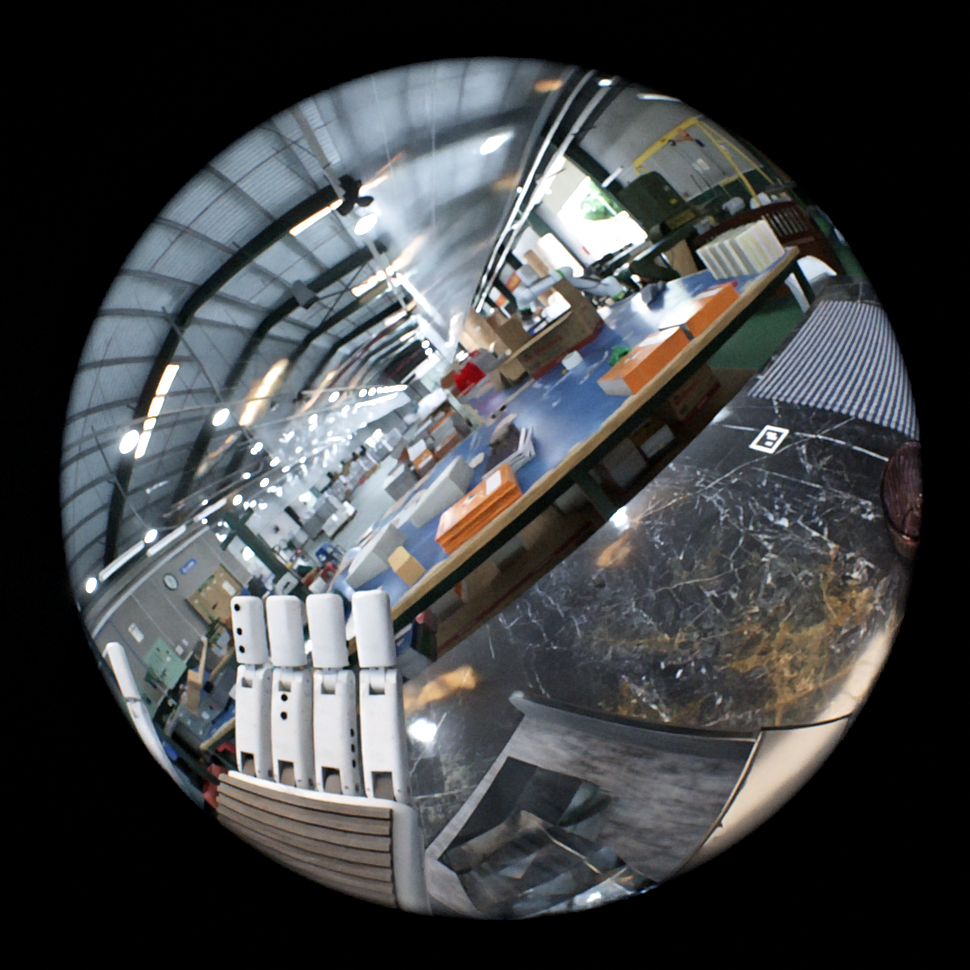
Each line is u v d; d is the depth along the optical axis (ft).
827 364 1.277
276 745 0.363
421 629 6.329
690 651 0.989
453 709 1.536
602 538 1.804
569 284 6.763
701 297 3.254
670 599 1.213
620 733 0.798
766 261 2.939
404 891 0.194
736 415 1.675
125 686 0.294
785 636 0.763
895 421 0.726
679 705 0.869
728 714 0.730
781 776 0.328
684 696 0.881
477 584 7.130
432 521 4.571
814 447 1.109
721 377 6.218
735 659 0.845
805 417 1.246
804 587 0.813
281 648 0.439
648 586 1.343
